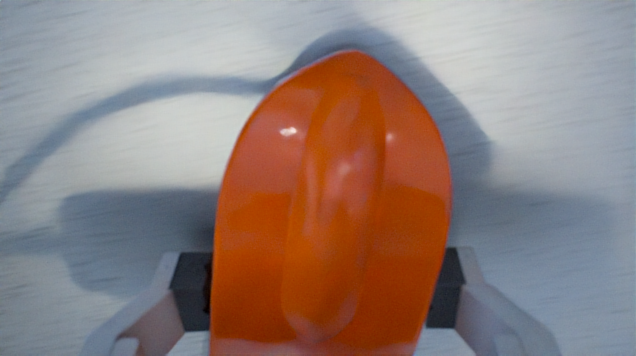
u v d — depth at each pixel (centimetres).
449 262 14.6
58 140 15.9
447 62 14.5
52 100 15.4
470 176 15.7
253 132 12.1
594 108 14.8
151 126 15.6
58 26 14.6
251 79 14.9
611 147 15.2
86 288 17.9
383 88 12.4
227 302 13.6
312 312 12.9
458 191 15.9
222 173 16.1
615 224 16.1
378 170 12.0
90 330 18.6
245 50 14.6
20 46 14.9
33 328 18.7
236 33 14.4
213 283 13.4
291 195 12.4
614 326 17.5
